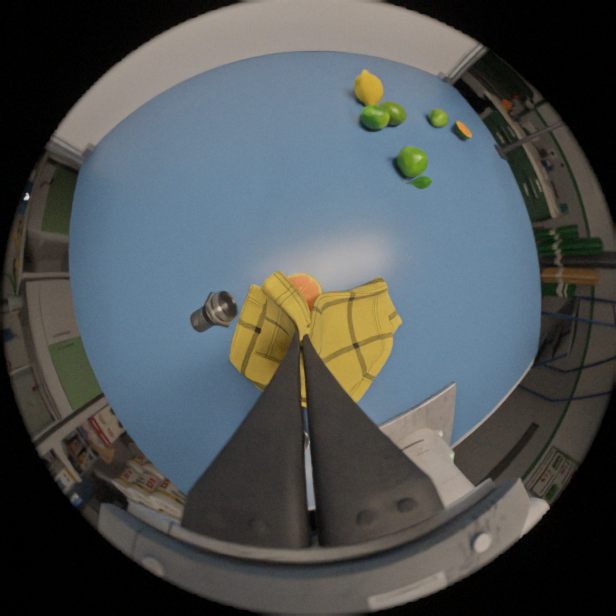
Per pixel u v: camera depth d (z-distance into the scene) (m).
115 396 0.233
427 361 0.293
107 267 0.210
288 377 0.081
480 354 0.314
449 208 0.268
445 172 0.260
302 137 0.229
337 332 0.252
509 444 0.679
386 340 0.267
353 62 0.199
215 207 0.229
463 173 0.265
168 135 0.192
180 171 0.212
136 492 0.443
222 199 0.229
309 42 0.142
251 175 0.229
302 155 0.233
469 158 0.263
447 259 0.277
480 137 0.260
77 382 0.512
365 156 0.243
